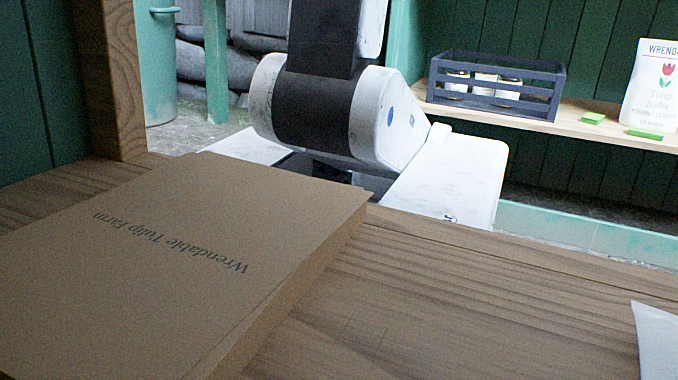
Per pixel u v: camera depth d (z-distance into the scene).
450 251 0.432
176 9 1.980
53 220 0.371
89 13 0.513
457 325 0.341
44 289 0.295
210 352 0.259
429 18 1.693
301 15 0.646
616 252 1.361
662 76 1.268
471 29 1.698
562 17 1.578
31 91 0.499
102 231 0.361
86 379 0.235
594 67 1.594
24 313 0.275
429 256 0.422
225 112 2.246
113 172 0.541
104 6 0.505
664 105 1.283
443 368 0.302
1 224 0.425
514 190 1.749
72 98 0.545
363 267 0.400
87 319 0.274
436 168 0.845
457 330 0.336
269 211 0.408
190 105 2.482
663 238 1.300
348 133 0.647
